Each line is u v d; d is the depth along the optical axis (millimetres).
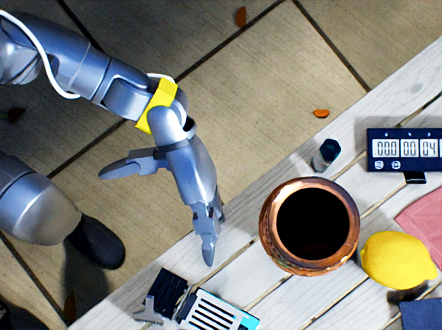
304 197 1294
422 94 1341
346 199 1191
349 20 2099
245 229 1313
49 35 1088
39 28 1087
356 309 1300
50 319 2005
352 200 1187
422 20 2101
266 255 1308
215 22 2095
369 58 2089
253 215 1316
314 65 2084
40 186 1346
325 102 2074
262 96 2073
